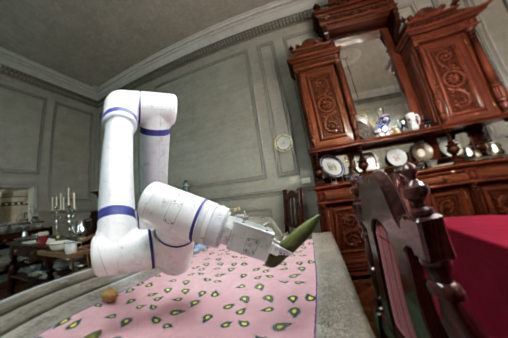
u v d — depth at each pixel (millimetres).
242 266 795
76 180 3904
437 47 1795
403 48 2072
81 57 3305
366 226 552
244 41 3223
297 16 2865
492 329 542
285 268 709
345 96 2127
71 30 2681
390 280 435
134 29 2985
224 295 552
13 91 2948
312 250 871
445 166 1509
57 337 364
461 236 621
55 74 3492
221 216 405
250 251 390
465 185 1497
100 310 469
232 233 398
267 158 2842
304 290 517
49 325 406
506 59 1859
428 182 1558
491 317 551
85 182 4100
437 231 244
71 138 3924
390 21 2159
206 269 800
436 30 1774
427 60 1839
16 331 403
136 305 505
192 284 652
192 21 3053
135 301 530
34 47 2819
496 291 538
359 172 2180
